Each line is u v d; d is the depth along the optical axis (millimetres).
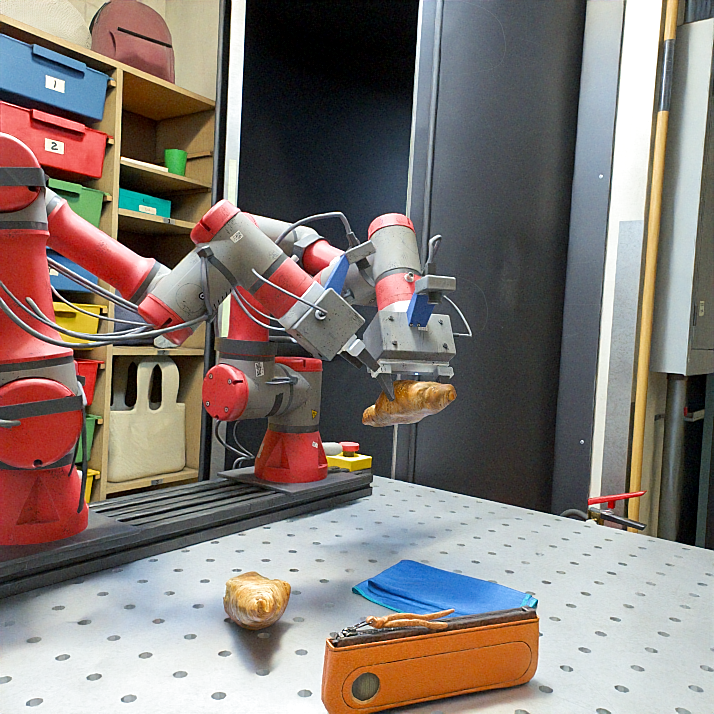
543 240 1501
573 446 1556
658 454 1738
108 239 803
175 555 886
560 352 1574
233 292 1044
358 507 1171
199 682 582
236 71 1753
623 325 1500
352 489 1222
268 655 634
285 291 714
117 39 2077
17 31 1741
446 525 1092
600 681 624
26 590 749
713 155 1543
